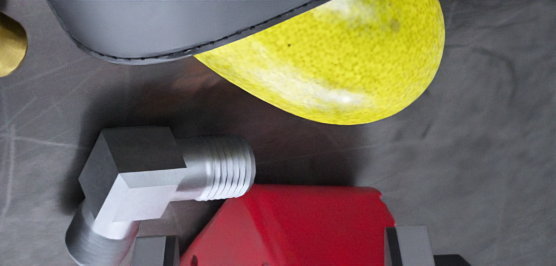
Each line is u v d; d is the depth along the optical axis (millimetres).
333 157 526
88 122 451
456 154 561
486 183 591
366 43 370
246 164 473
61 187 473
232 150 471
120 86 443
